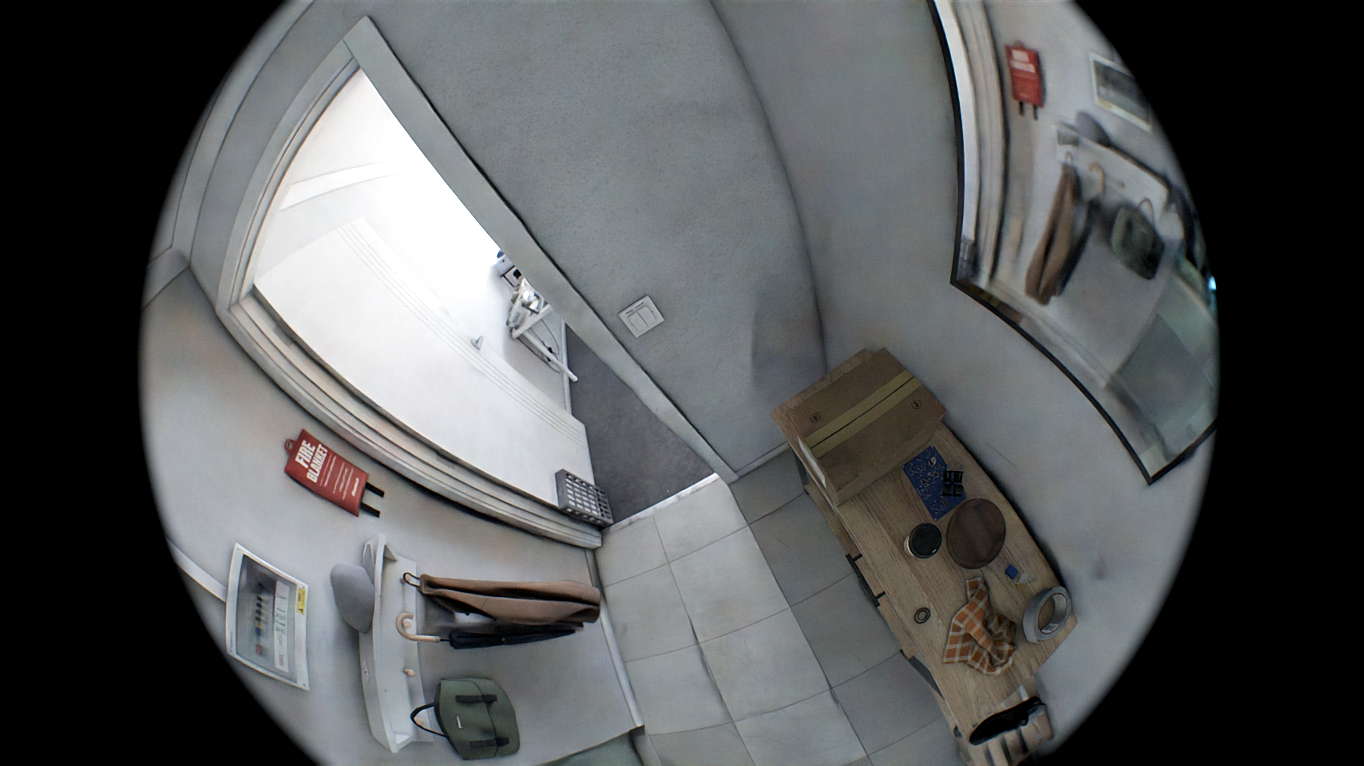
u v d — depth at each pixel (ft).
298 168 0.757
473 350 4.752
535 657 2.474
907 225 1.289
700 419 3.629
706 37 1.245
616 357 2.614
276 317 1.263
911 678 1.774
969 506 1.315
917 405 1.563
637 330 2.550
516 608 2.429
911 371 2.007
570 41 1.070
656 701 2.878
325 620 0.713
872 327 2.273
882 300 1.937
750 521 4.407
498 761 0.835
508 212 1.618
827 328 3.173
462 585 2.186
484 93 1.110
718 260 2.409
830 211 1.888
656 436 6.275
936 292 1.354
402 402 2.779
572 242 1.952
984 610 0.809
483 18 0.742
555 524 4.426
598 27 1.051
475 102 1.125
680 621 3.750
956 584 1.086
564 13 0.914
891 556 1.451
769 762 1.618
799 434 1.882
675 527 4.865
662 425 6.386
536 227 1.797
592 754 1.671
